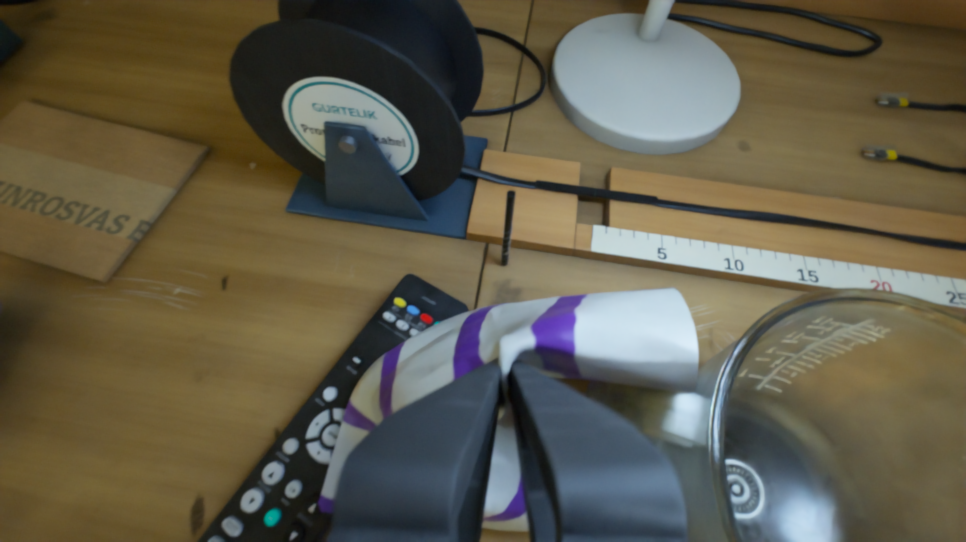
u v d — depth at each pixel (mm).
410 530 64
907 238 293
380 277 288
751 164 344
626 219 301
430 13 239
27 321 268
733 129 362
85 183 313
